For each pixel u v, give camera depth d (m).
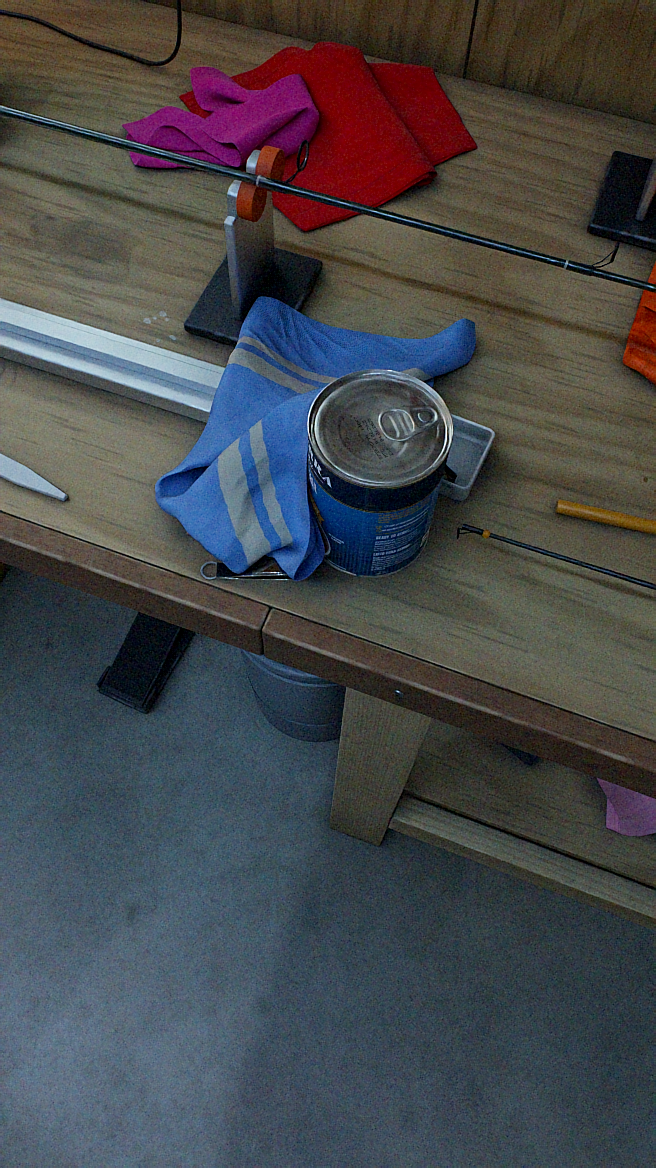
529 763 1.172
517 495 0.616
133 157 0.778
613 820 1.151
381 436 0.503
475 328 0.691
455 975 1.287
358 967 1.289
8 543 0.595
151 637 1.470
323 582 0.580
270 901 1.331
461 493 0.601
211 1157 1.174
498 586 0.581
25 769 1.421
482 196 0.766
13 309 0.657
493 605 0.574
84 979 1.275
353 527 0.528
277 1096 1.209
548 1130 1.196
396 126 0.778
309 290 0.698
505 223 0.750
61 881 1.340
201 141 0.761
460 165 0.786
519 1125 1.198
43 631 1.539
